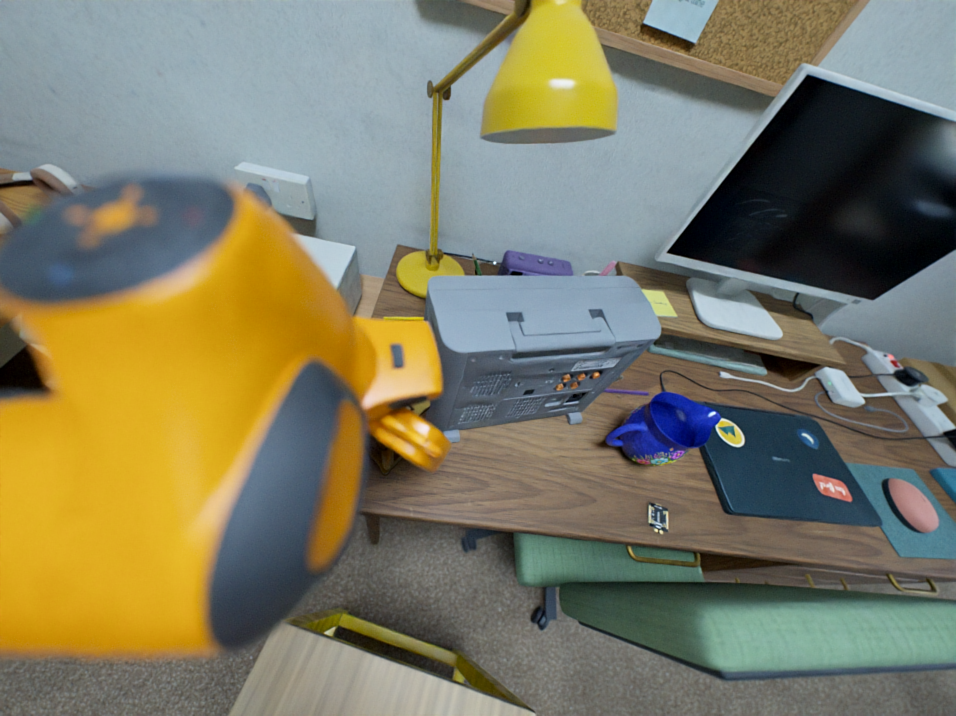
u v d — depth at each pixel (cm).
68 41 56.1
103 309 8.8
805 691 105.5
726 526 54.1
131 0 51.6
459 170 68.7
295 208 74.3
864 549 56.7
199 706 79.2
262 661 41.9
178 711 78.1
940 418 77.2
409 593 100.1
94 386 9.2
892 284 64.2
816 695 105.5
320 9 51.0
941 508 65.1
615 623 41.1
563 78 26.1
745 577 92.9
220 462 10.5
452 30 51.9
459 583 104.1
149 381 9.5
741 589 45.1
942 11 47.0
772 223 56.1
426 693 43.1
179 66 57.9
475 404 47.3
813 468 62.4
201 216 10.2
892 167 48.2
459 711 42.7
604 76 27.2
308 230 82.6
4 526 9.7
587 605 47.4
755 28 48.6
